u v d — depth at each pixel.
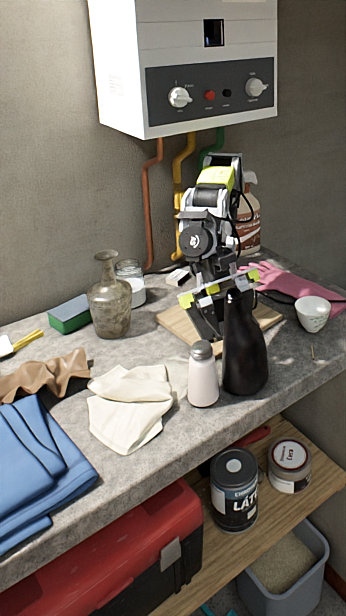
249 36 1.160
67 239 1.226
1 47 1.056
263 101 1.221
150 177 1.335
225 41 1.122
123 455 0.827
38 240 1.182
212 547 1.113
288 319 1.176
